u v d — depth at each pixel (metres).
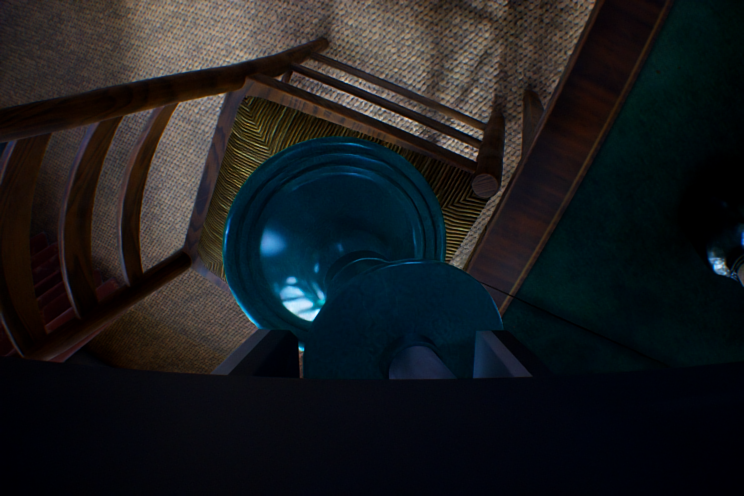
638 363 0.395
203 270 0.846
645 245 0.349
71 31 1.183
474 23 0.957
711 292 0.350
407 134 0.680
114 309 0.685
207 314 1.507
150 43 1.146
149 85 0.508
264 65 0.721
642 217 0.341
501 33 0.952
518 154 1.056
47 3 1.160
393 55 1.027
